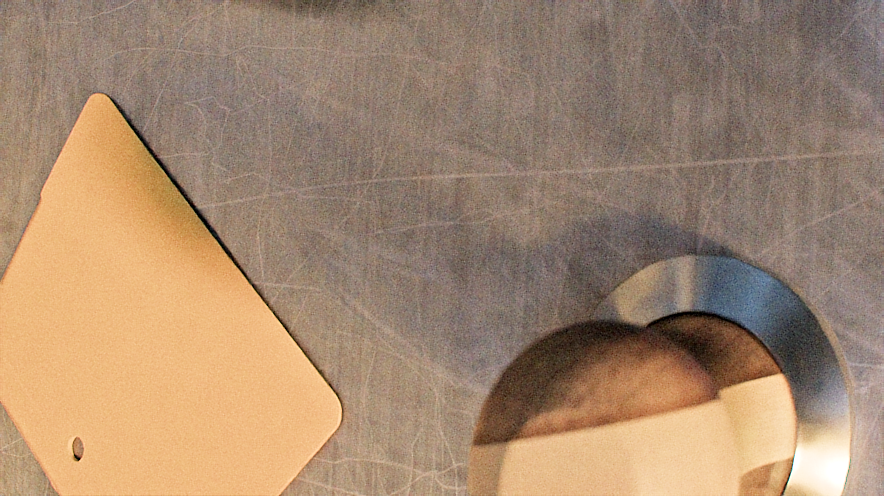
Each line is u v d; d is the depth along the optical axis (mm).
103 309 297
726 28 237
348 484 269
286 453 274
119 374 295
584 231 248
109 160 298
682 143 240
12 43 317
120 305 295
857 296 224
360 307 269
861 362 224
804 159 230
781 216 231
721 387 197
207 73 289
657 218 242
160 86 295
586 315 247
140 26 298
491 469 160
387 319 266
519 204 254
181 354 287
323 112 275
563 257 250
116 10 302
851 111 226
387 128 268
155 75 296
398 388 265
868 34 225
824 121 228
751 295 219
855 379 224
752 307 218
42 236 307
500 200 256
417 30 266
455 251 260
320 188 274
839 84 227
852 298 225
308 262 275
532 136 253
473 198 259
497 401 164
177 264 288
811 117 229
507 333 254
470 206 259
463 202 260
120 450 294
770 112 233
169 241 290
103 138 300
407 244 265
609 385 155
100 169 300
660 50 242
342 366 271
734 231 235
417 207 264
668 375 157
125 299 295
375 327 267
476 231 258
